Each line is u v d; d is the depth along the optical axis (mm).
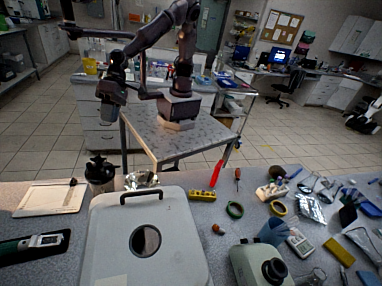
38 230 500
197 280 314
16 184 603
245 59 4074
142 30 525
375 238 663
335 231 660
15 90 2927
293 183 839
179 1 554
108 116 520
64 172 1756
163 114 983
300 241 586
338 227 676
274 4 3614
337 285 511
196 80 1974
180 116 966
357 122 3753
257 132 3123
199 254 350
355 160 2888
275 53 4030
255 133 3081
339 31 4290
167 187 512
